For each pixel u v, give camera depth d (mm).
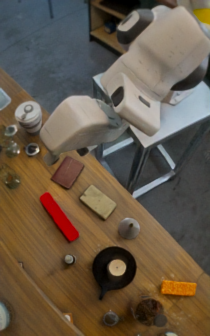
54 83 2144
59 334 468
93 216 859
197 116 976
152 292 783
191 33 266
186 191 1847
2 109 990
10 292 494
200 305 764
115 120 398
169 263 811
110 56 2248
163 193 1843
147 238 837
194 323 745
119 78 321
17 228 846
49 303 490
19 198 877
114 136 477
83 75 2169
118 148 1794
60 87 2128
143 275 801
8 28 2454
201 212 1800
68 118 322
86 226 849
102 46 2296
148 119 314
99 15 2047
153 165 1907
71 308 768
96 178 898
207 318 748
